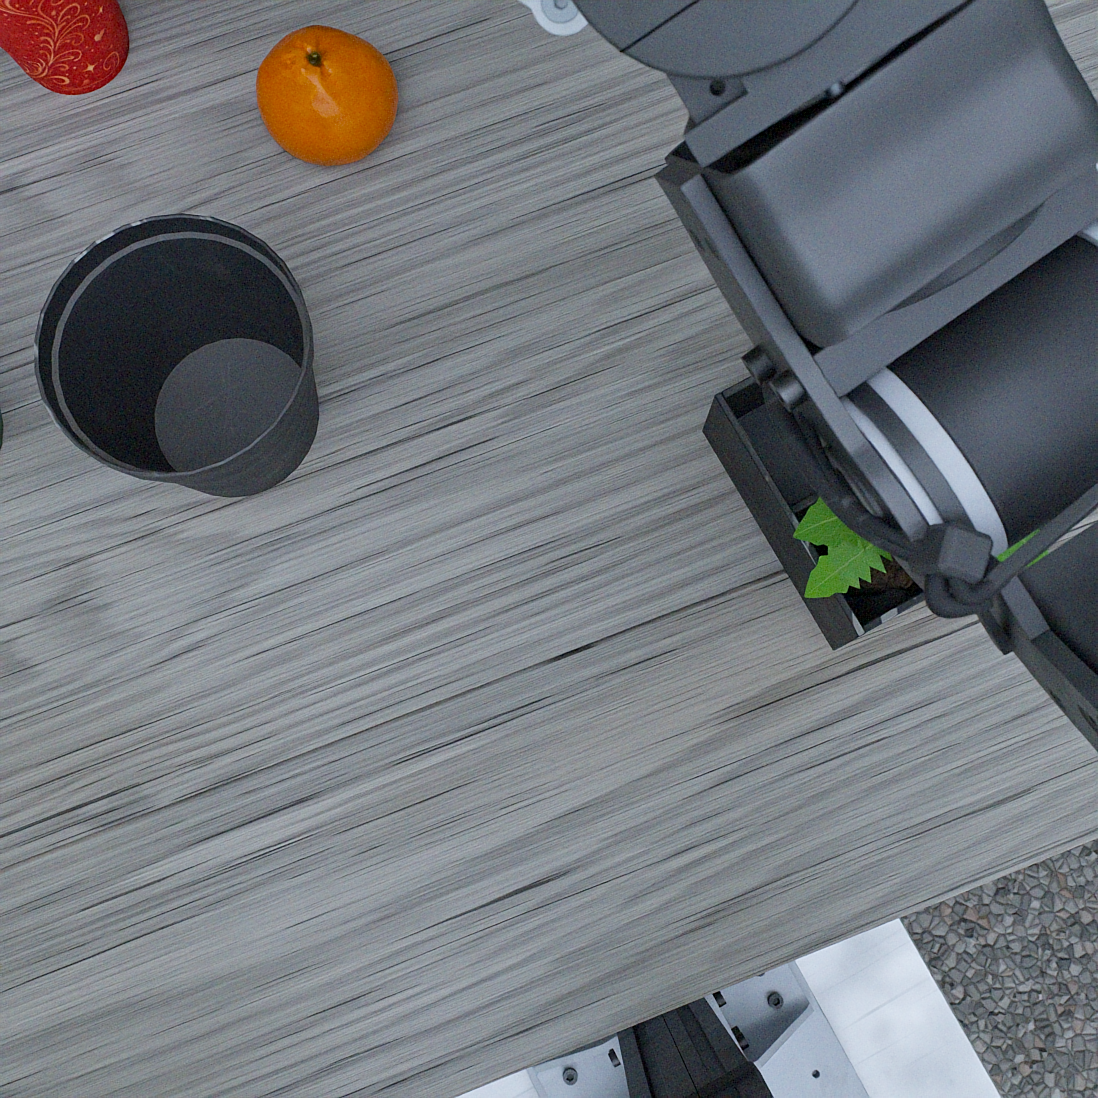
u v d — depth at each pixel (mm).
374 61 512
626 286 534
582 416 523
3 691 502
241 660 503
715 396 472
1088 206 266
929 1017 853
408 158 548
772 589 506
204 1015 475
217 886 485
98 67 541
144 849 488
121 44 547
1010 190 243
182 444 518
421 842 487
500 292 534
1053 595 275
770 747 493
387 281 536
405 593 508
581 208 542
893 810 488
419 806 490
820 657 501
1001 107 238
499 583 508
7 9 484
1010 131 239
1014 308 274
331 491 517
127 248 457
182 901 484
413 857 486
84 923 483
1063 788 489
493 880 484
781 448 515
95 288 458
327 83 502
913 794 489
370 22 562
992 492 272
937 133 239
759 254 253
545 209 542
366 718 498
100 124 553
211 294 494
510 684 500
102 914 483
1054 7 559
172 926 482
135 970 479
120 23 542
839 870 483
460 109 552
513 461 519
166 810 491
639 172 545
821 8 220
